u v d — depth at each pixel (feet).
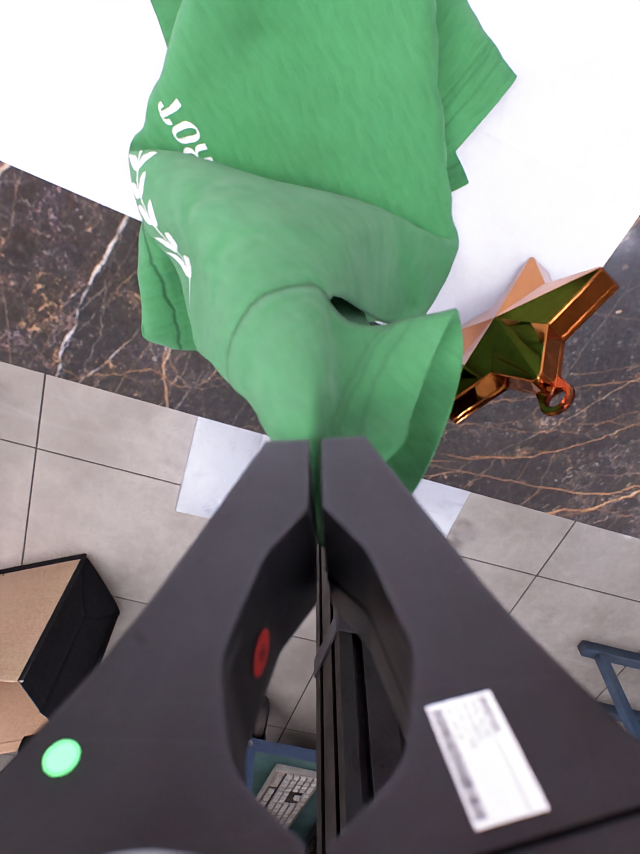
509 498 1.480
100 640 5.067
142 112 1.051
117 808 0.238
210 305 0.710
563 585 5.216
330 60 0.972
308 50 0.967
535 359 0.969
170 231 0.926
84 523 4.873
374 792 1.316
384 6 0.914
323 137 1.016
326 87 0.989
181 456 4.540
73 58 1.010
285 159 1.016
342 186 1.058
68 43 0.999
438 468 1.435
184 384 1.322
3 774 0.251
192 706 0.270
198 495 2.753
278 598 0.364
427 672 0.275
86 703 0.274
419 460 0.583
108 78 1.025
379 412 0.540
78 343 1.273
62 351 1.283
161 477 4.639
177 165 0.871
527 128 1.063
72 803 0.240
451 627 0.293
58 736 0.263
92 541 4.970
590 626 5.477
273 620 0.364
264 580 0.341
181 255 1.002
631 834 0.219
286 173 1.027
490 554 5.035
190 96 0.979
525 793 0.232
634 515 1.507
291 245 0.673
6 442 4.479
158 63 1.013
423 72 0.953
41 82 1.028
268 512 0.365
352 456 0.402
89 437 4.455
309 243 0.691
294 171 1.026
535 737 0.249
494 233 1.155
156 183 0.903
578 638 5.559
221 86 0.975
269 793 5.749
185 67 0.955
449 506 2.783
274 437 0.476
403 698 0.323
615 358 1.289
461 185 1.089
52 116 1.054
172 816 0.235
